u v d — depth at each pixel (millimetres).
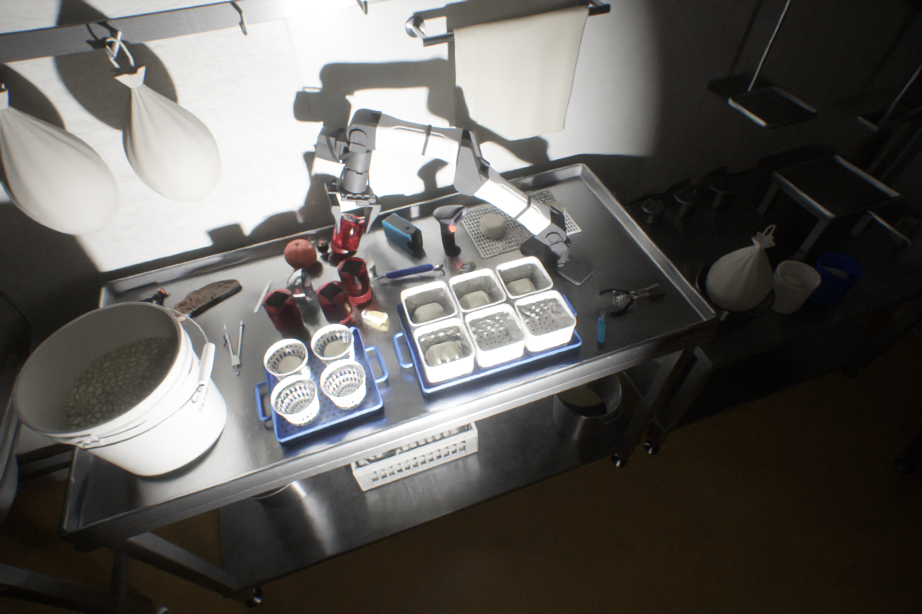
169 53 1000
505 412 1763
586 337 1158
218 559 1668
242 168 1233
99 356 969
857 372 2026
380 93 1211
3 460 1121
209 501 950
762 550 1625
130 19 801
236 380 1118
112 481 977
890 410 1924
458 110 1197
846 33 1578
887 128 1371
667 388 1387
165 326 966
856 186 1547
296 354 1114
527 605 1550
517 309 1103
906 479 1756
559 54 1183
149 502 947
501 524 1708
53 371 894
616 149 1615
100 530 892
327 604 1571
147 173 868
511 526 1703
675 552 1630
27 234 1173
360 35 1097
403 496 1586
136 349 980
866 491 1734
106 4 912
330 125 1229
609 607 1538
